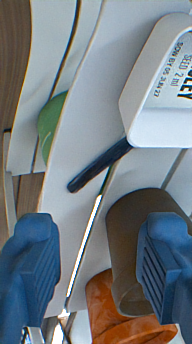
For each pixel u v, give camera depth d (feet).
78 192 0.972
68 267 1.330
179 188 1.173
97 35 0.499
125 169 0.972
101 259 1.388
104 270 1.474
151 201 1.054
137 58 0.610
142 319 1.352
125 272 0.964
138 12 0.480
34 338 1.529
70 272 1.371
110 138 0.831
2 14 1.319
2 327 0.313
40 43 1.149
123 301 1.151
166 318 0.448
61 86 1.489
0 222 2.977
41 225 0.421
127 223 1.028
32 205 3.020
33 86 1.379
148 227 0.473
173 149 0.976
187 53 0.591
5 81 1.627
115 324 1.351
